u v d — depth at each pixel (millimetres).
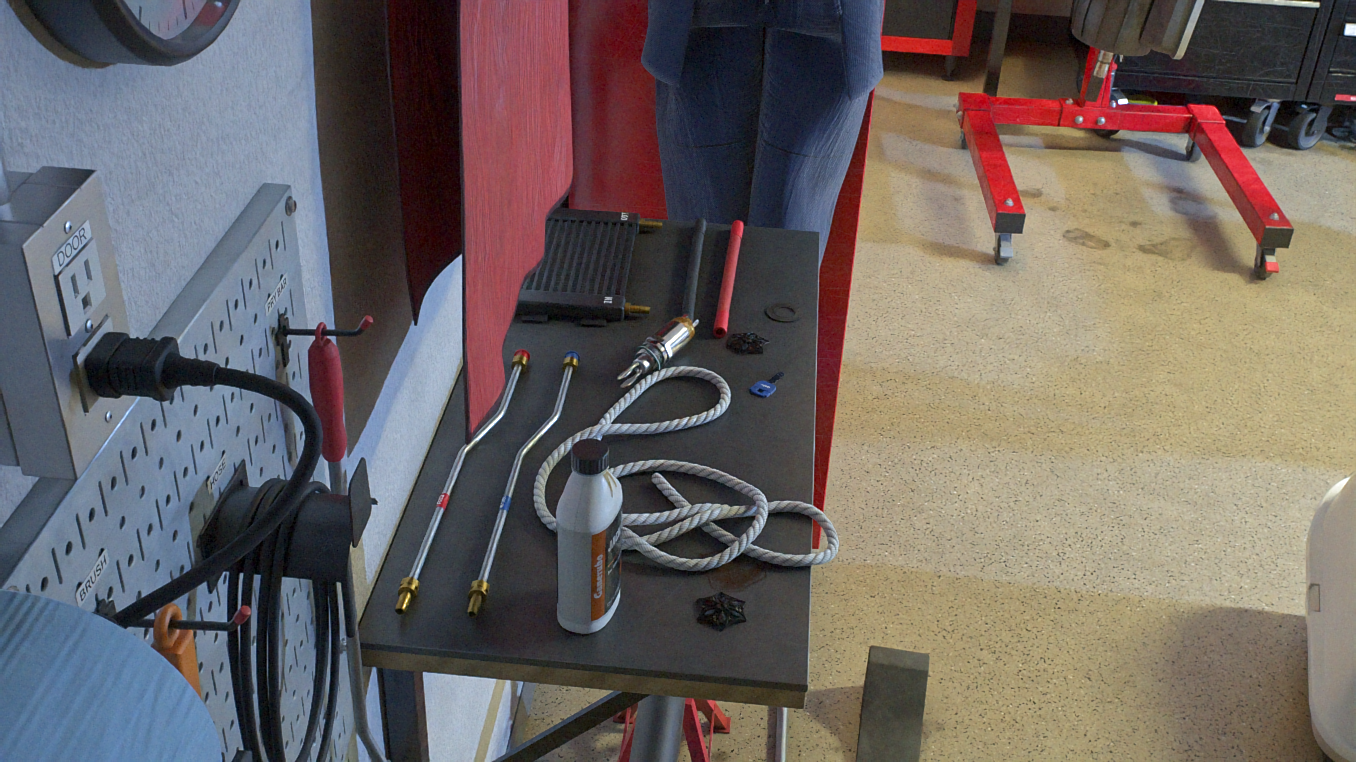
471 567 1359
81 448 627
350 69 1130
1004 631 2620
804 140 2076
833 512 2888
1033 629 2628
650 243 1903
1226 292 3696
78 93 698
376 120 1215
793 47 2023
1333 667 2327
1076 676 2533
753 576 1362
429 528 1387
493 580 1345
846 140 2115
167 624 718
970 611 2661
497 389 1275
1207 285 3723
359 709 1148
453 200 1270
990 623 2637
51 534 668
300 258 1048
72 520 688
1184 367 3390
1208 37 4267
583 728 1416
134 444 749
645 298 1784
